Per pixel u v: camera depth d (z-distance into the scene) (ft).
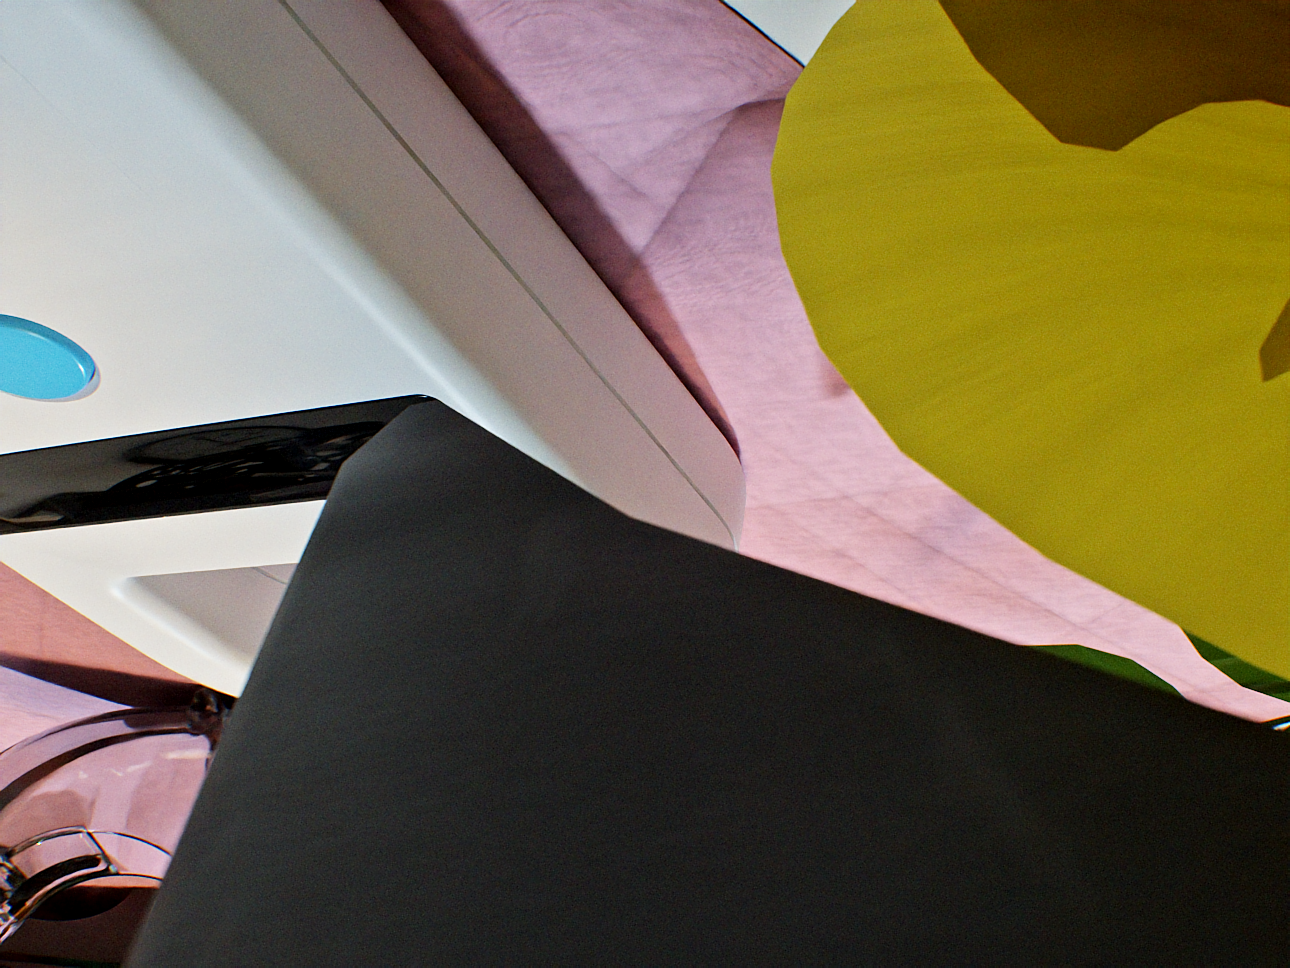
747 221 0.407
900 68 0.223
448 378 0.361
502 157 0.387
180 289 0.340
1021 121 0.207
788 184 0.209
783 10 0.343
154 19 0.276
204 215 0.316
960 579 0.565
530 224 0.395
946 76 0.218
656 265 0.428
